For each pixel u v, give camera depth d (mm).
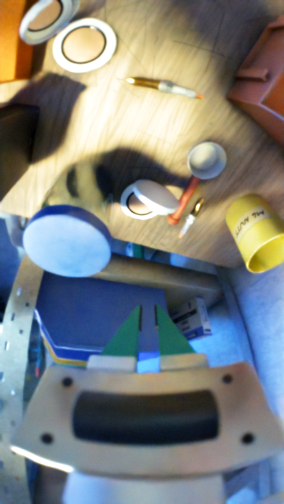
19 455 78
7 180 133
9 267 1697
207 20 65
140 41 90
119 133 169
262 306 325
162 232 295
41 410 57
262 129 159
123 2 51
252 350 312
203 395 58
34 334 3991
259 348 298
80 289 279
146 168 206
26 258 236
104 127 162
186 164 204
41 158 178
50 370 83
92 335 241
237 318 351
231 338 376
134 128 166
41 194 217
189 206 256
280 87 108
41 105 129
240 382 68
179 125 165
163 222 278
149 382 78
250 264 244
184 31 79
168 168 208
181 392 64
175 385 74
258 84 90
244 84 107
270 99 123
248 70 91
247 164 201
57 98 127
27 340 172
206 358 95
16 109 99
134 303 305
